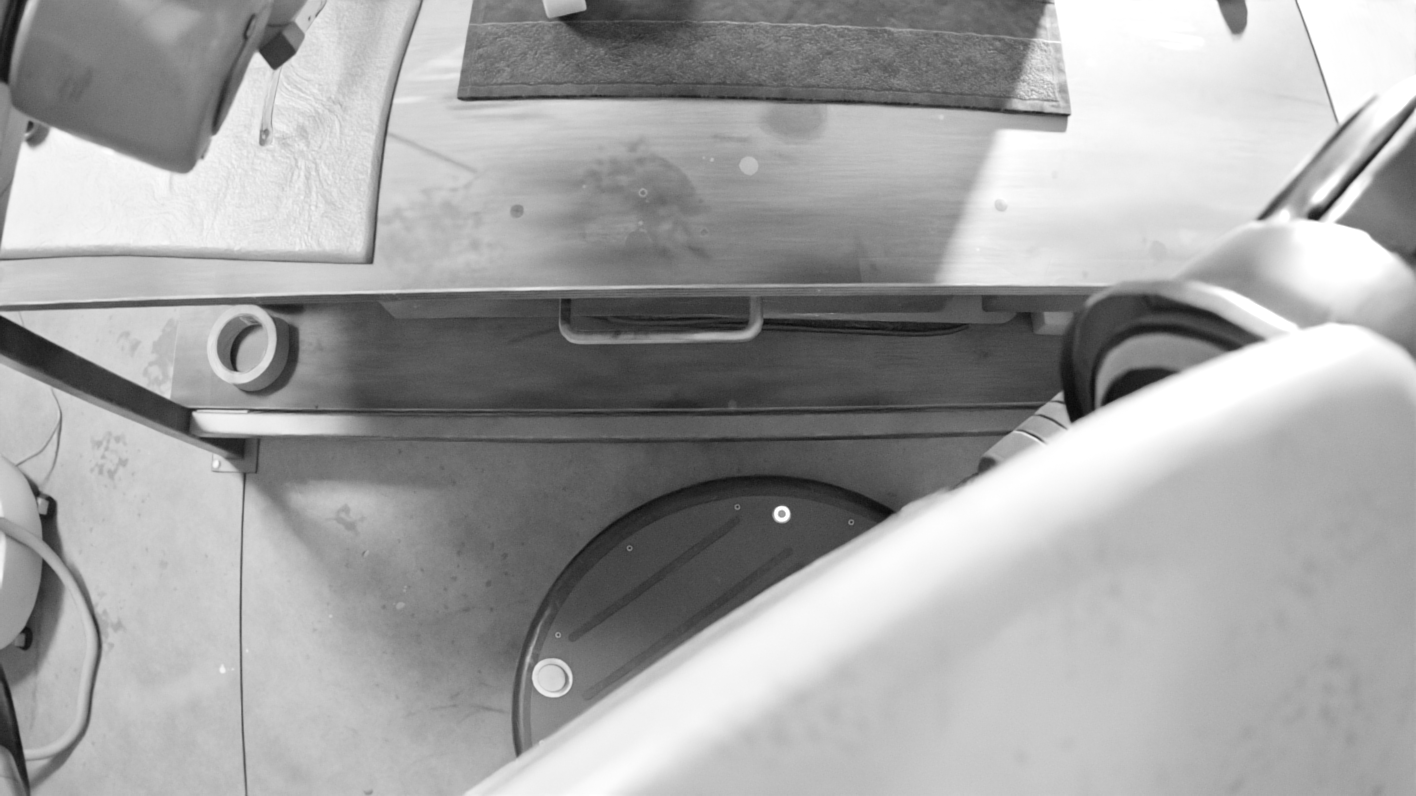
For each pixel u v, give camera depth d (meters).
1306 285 0.184
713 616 1.155
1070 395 0.268
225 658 1.369
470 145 0.615
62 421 1.463
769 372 1.298
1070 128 0.623
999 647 0.115
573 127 0.618
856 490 1.458
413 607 1.402
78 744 1.313
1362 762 0.110
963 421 1.285
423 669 1.377
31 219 0.600
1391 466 0.121
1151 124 0.626
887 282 0.593
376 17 0.639
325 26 0.638
